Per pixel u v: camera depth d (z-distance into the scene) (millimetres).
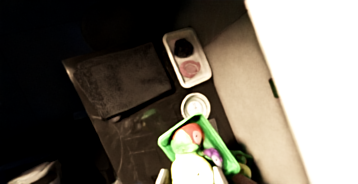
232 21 313
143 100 368
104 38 669
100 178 846
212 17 360
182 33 422
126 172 367
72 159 852
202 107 437
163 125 404
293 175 336
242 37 307
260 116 352
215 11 344
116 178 971
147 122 390
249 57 312
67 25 1025
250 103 364
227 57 370
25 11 952
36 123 940
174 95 420
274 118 319
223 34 351
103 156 887
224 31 344
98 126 352
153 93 377
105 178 866
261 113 346
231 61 364
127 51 361
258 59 295
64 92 998
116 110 337
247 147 452
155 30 752
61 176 694
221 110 470
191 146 184
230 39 338
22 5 948
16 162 658
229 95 426
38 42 966
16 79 918
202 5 374
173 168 167
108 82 345
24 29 945
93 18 661
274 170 386
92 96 335
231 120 470
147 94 372
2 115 888
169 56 397
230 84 402
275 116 314
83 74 327
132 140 376
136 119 382
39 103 950
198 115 201
